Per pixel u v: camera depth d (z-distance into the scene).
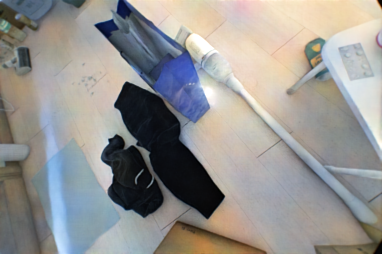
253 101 0.616
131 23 0.400
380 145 0.330
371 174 0.401
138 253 0.690
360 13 0.632
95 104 0.944
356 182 0.532
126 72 0.925
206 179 0.650
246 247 0.562
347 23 0.638
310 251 0.530
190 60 0.366
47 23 1.260
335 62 0.385
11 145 0.952
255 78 0.698
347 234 0.513
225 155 0.668
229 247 0.544
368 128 0.343
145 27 0.506
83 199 0.825
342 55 0.383
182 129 0.749
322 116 0.596
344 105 0.584
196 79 0.447
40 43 1.232
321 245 0.520
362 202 0.492
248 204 0.606
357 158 0.543
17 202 0.886
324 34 0.654
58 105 1.035
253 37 0.740
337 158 0.558
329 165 0.560
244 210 0.606
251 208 0.601
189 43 0.709
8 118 1.151
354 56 0.375
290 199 0.572
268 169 0.611
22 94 1.164
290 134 0.613
